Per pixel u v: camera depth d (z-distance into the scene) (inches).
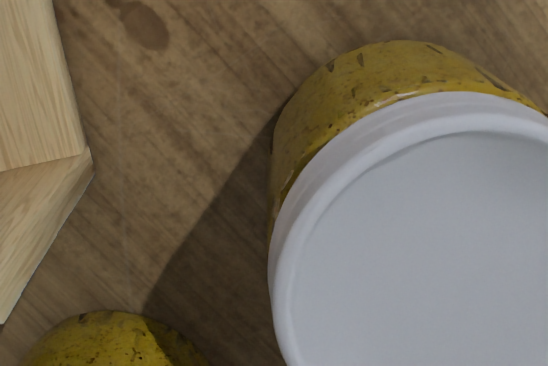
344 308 4.76
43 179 6.77
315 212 4.47
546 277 4.71
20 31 6.87
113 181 7.85
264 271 8.25
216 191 7.89
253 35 7.29
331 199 4.44
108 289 8.33
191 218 8.01
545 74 7.42
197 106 7.55
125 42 7.30
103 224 8.03
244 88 7.49
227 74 7.43
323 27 7.26
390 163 4.40
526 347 4.92
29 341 8.61
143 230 8.06
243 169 7.81
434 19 7.22
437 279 4.70
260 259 8.19
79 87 7.46
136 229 8.05
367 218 4.53
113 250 8.15
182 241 8.11
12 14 6.81
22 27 6.86
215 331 8.53
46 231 5.96
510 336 4.88
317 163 4.80
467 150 4.37
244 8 7.19
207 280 8.29
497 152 4.38
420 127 4.31
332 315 4.78
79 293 8.35
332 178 4.43
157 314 8.45
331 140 4.88
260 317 8.47
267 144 7.71
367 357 4.91
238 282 8.30
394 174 4.43
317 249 4.60
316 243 4.59
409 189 4.46
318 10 7.20
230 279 8.28
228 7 7.18
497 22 7.22
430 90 5.01
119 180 7.84
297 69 7.42
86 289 8.33
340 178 4.41
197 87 7.48
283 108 7.57
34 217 5.76
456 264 4.66
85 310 8.44
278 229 4.94
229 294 8.35
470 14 7.20
